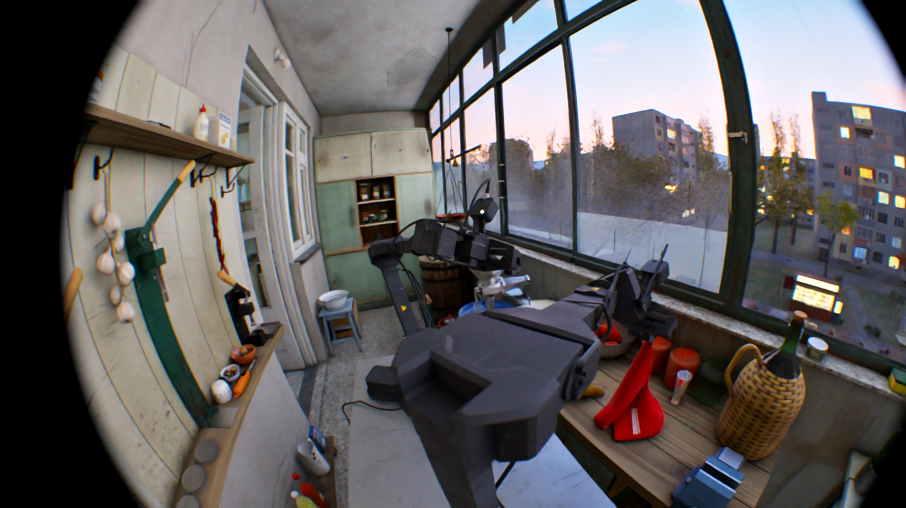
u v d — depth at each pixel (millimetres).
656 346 690
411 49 1710
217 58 435
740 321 548
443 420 112
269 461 570
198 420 292
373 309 3152
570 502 340
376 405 610
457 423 98
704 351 627
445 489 147
